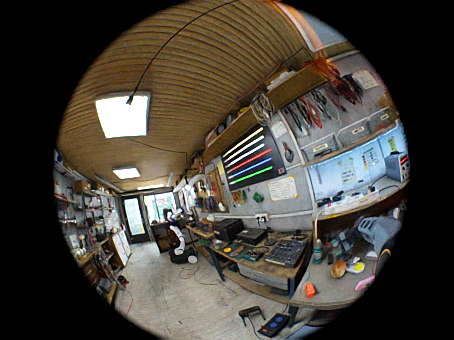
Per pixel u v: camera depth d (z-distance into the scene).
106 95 0.211
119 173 1.383
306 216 0.786
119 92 0.305
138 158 1.381
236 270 1.079
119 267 0.680
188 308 0.437
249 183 1.296
